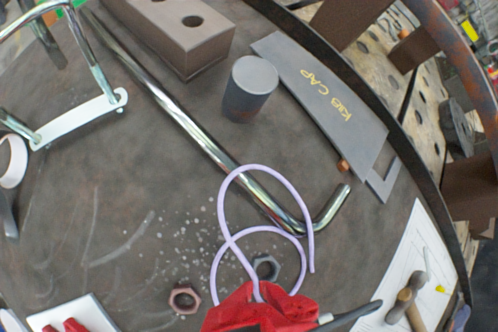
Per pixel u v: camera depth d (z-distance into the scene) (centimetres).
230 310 9.9
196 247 19.5
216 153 20.3
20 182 13.6
